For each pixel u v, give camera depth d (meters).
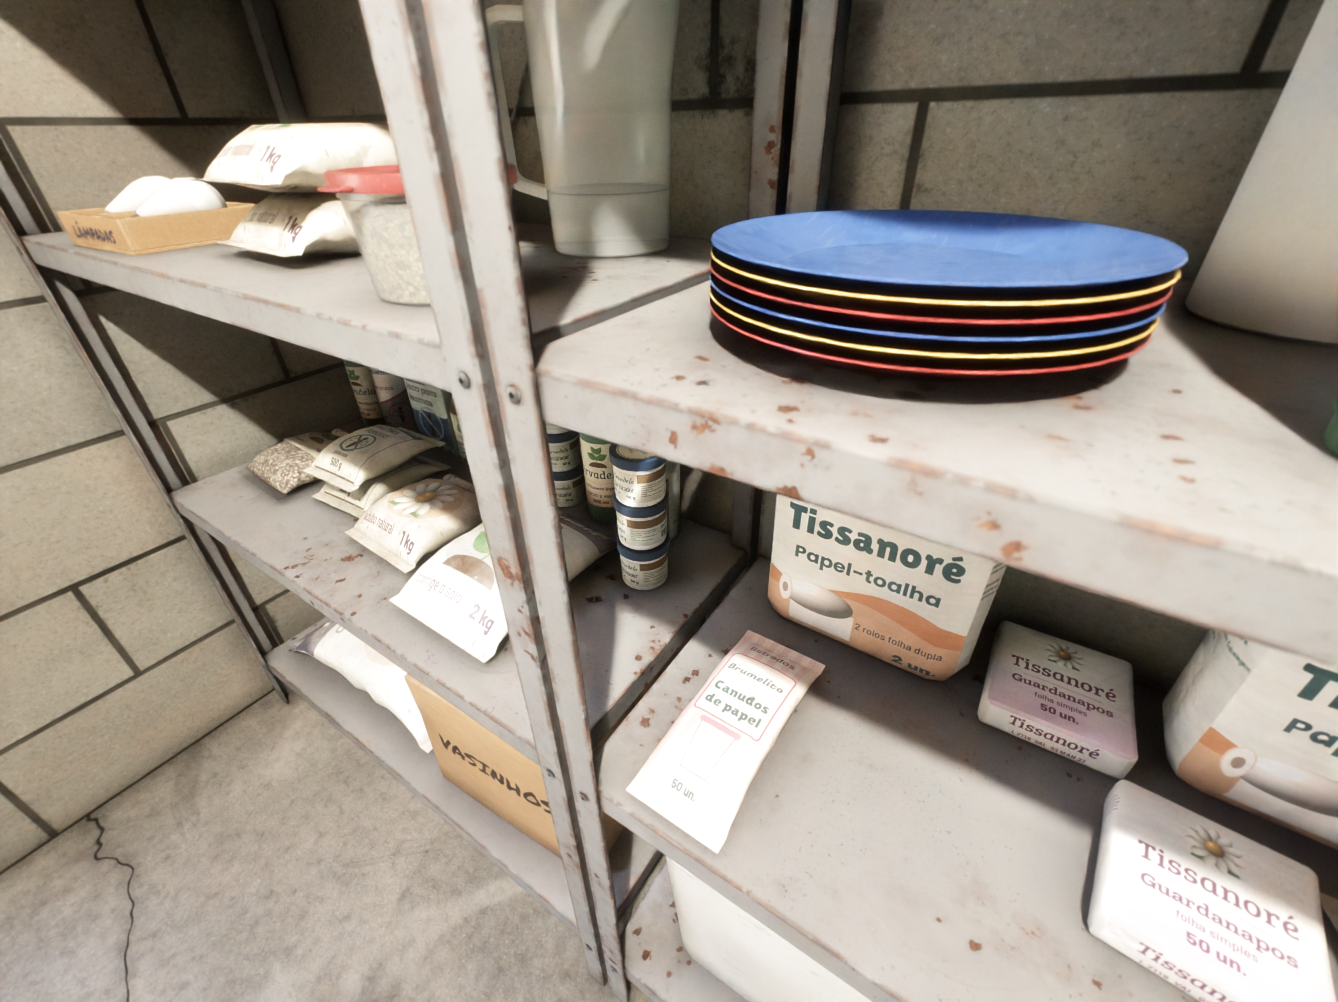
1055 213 0.460
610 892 0.586
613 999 0.767
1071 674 0.543
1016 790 0.489
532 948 0.816
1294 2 0.352
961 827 0.464
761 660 0.574
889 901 0.421
